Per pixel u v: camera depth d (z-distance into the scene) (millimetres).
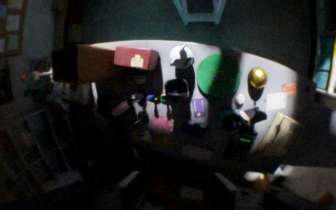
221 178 74
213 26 1014
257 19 796
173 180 1806
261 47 899
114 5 1247
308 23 465
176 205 1403
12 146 744
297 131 309
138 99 512
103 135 2208
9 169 663
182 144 571
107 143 2253
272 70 324
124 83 566
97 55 363
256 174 1375
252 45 933
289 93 316
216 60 390
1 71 587
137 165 2158
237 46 1002
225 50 372
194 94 471
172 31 1177
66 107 761
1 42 449
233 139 449
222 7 620
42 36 1075
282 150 361
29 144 1018
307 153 321
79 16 1408
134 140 674
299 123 301
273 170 431
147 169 2099
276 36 772
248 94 393
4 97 711
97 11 1354
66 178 1710
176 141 577
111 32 1414
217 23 947
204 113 482
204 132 502
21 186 728
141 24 1252
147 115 571
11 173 662
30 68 1071
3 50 523
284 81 314
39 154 1396
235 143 437
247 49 971
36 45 1038
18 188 671
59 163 1862
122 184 66
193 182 1838
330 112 208
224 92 416
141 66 411
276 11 643
